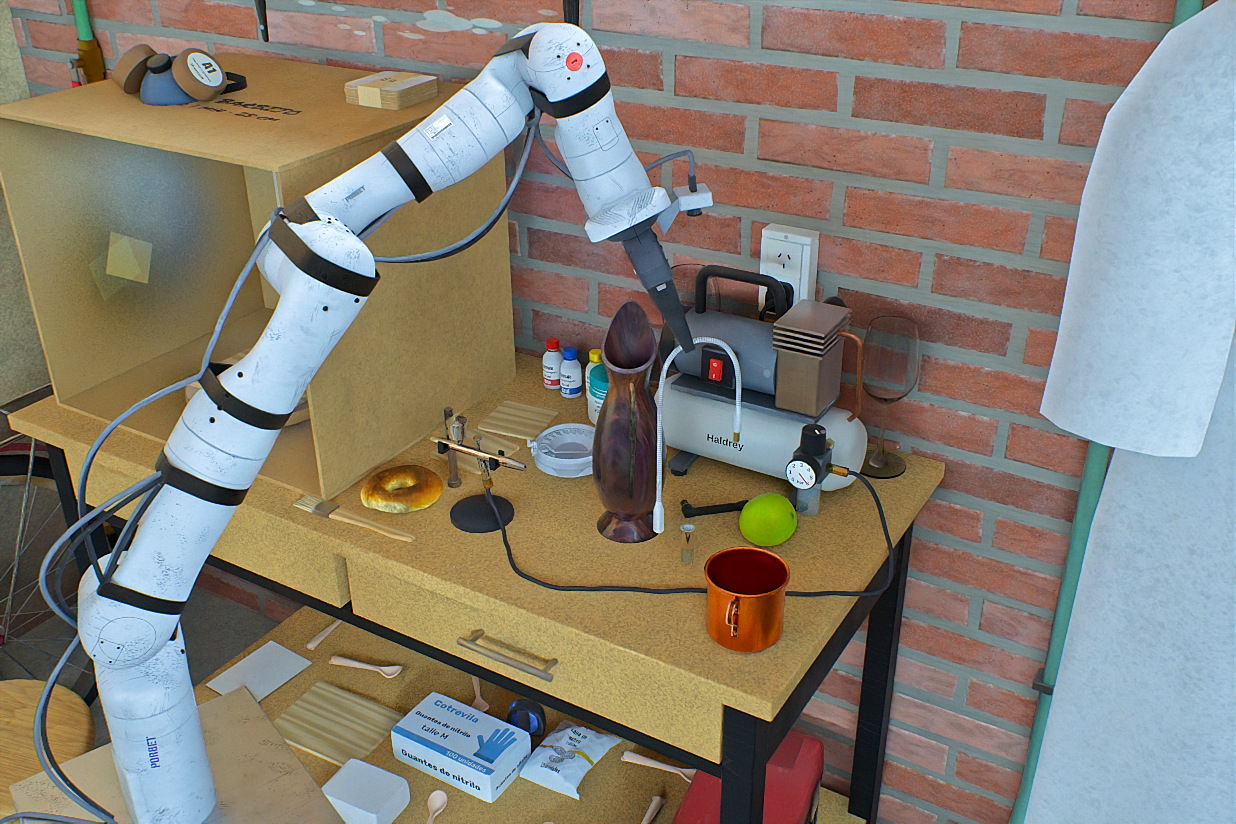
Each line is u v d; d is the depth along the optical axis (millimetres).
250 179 2085
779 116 1628
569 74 1181
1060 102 1434
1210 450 641
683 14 1638
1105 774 767
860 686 1952
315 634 2429
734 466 1698
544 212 1897
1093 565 716
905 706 1923
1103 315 629
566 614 1405
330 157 1480
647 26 1673
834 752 2041
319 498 1629
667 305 1338
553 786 2047
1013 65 1442
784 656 1334
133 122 1598
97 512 1163
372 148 1540
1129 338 622
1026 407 1610
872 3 1502
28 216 1760
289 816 1383
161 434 1784
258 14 2033
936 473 1676
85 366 1904
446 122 1172
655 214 1298
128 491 1166
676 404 1650
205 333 2098
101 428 1817
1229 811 714
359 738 2153
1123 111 596
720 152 1696
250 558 1725
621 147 1248
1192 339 611
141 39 2218
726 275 1567
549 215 1895
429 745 2057
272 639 2416
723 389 1622
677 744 1414
